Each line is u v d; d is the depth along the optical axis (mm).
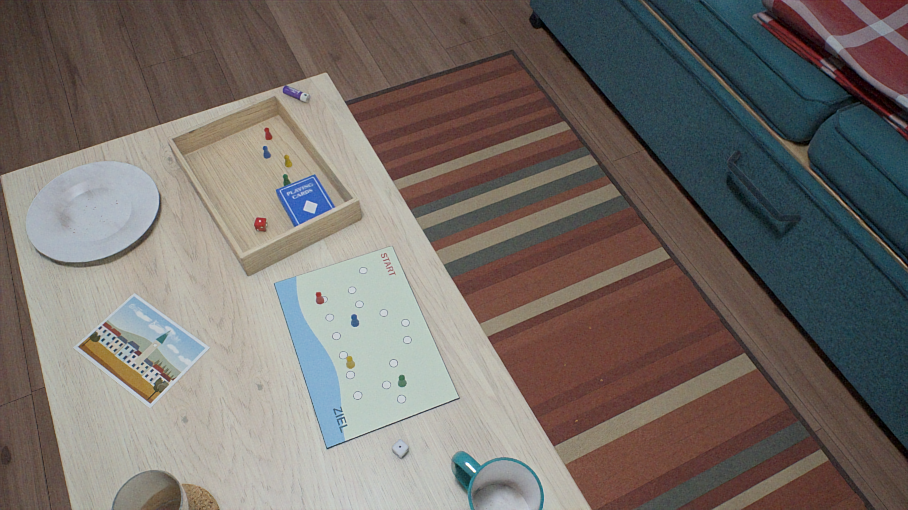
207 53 1903
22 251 1028
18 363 1384
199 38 1936
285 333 965
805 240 1333
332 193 1097
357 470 863
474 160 1710
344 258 1037
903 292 1167
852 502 1275
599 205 1643
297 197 1066
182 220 1067
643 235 1597
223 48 1916
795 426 1353
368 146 1162
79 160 1128
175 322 970
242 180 1107
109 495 838
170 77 1847
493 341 1437
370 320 977
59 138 1716
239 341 957
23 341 1411
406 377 931
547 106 1821
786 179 1322
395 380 928
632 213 1632
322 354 946
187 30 1953
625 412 1359
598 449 1317
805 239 1332
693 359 1427
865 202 1202
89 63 1867
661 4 1499
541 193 1658
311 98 1221
